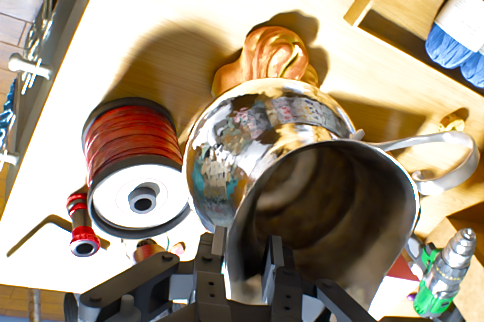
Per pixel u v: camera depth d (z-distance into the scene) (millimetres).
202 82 681
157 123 645
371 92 785
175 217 655
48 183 712
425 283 856
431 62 775
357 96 781
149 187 607
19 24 1317
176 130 720
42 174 698
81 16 574
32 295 1250
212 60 663
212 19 624
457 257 780
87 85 630
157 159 577
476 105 883
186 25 618
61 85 619
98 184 565
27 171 687
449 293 825
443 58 693
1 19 1291
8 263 770
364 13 647
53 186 718
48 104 630
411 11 699
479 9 646
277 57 644
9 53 1361
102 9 572
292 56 655
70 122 658
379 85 780
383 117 830
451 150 946
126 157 578
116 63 623
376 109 813
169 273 224
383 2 676
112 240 828
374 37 678
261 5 631
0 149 783
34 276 807
